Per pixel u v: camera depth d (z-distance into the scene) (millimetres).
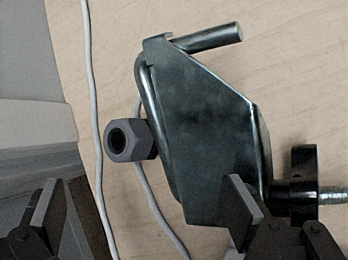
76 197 1564
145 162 217
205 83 140
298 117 171
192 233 205
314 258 82
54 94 235
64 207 130
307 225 95
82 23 235
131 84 218
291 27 168
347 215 158
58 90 242
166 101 156
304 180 121
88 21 226
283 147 176
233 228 121
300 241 94
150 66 154
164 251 215
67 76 243
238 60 185
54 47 249
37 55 227
